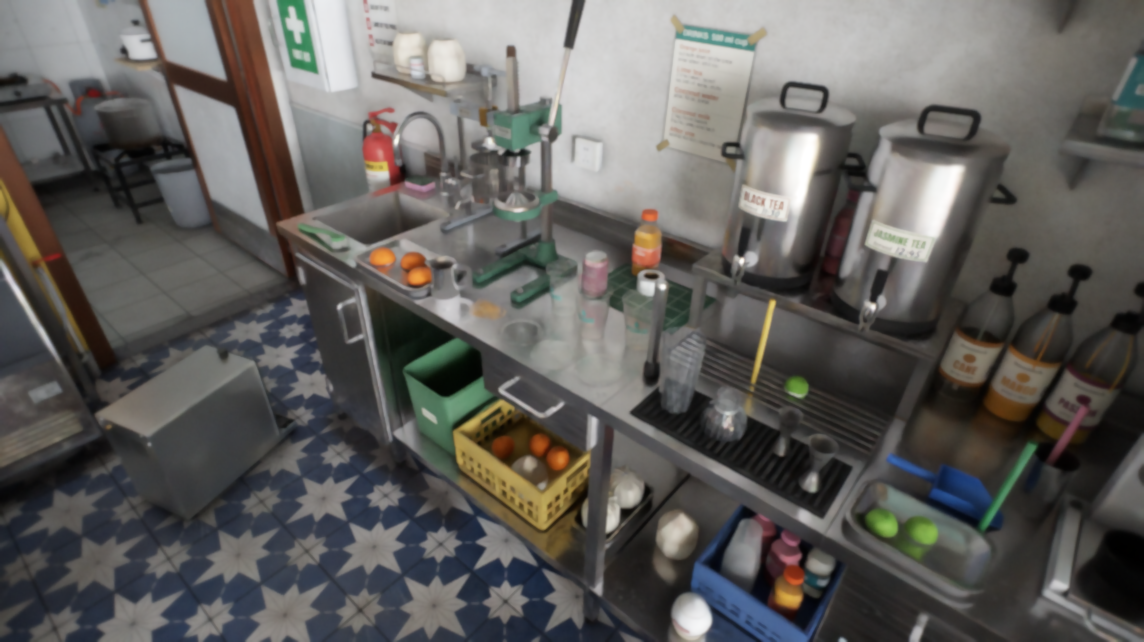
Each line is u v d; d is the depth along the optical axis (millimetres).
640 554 1722
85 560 1894
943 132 1036
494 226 1972
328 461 2252
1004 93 1110
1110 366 1135
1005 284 1147
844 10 1224
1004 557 961
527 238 1864
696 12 1424
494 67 1924
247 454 2169
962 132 1039
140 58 3403
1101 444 1175
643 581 1651
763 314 1549
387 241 1829
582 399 1273
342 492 2131
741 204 1263
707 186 1596
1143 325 1117
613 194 1817
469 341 1477
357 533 1990
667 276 1709
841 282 1212
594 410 1261
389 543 1960
